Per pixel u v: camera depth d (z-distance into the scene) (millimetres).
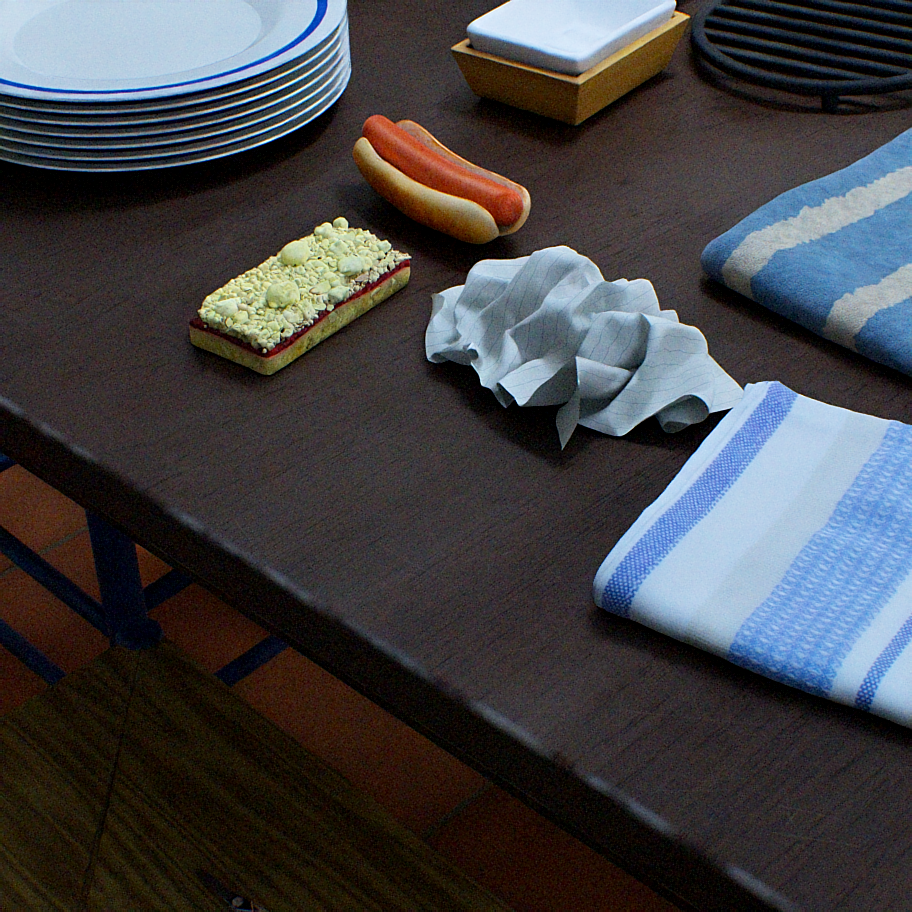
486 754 726
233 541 807
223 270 1002
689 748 695
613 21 1188
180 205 1065
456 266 997
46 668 1649
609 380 855
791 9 1225
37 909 1031
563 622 756
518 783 718
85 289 990
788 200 980
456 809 1694
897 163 1035
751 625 726
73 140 1065
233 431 876
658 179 1072
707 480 795
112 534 1405
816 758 689
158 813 1087
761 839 657
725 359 913
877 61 1166
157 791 1102
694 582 751
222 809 1088
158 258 1015
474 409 885
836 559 761
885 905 631
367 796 1096
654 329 862
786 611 736
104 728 1147
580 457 850
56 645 1899
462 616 761
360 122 1147
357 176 1087
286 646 1632
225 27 1152
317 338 934
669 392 871
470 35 1138
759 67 1194
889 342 890
